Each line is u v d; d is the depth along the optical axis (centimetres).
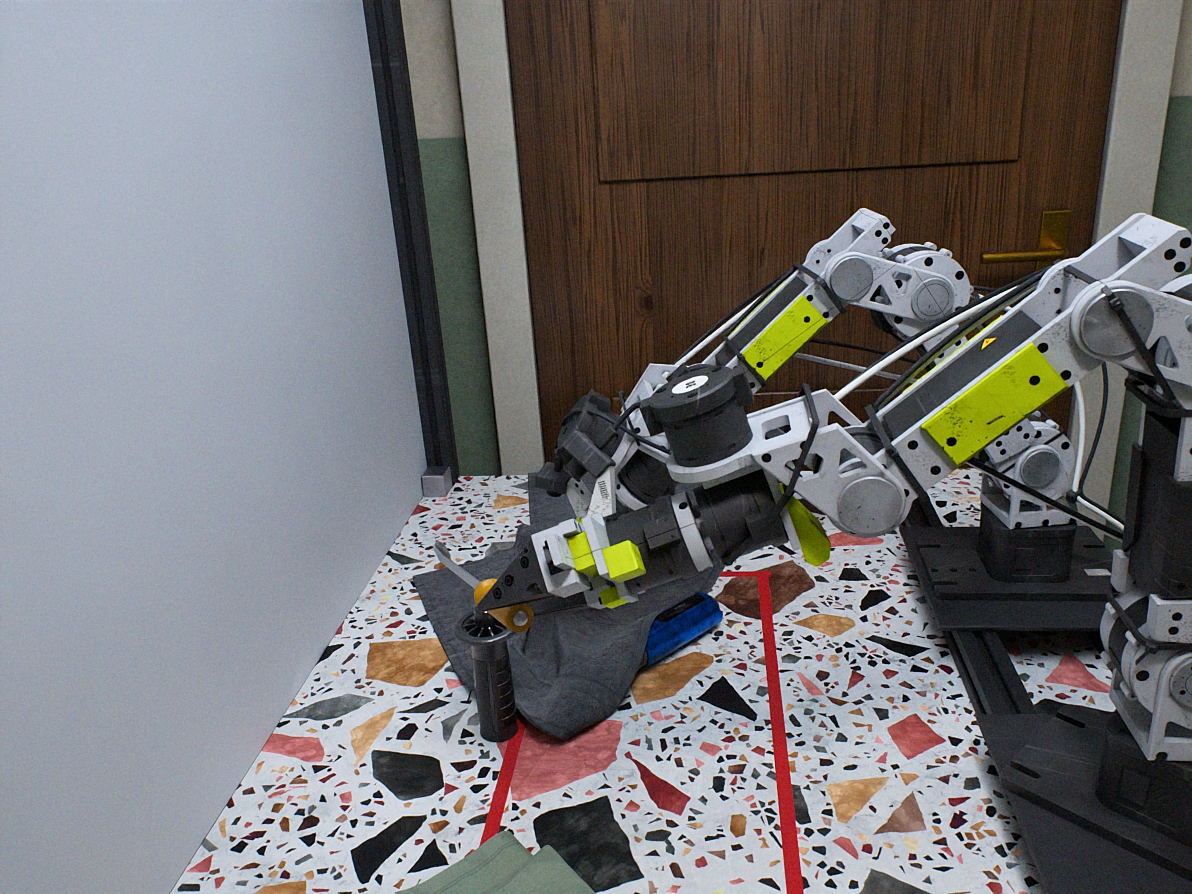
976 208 153.7
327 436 112.4
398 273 139.2
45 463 64.8
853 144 150.6
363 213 125.5
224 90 89.9
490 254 159.9
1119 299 56.4
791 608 113.1
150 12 78.1
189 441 82.7
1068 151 149.6
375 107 130.8
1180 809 69.5
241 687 91.0
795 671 101.6
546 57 149.6
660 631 103.1
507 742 93.6
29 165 63.8
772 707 96.2
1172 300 56.8
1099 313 57.2
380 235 131.8
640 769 89.0
